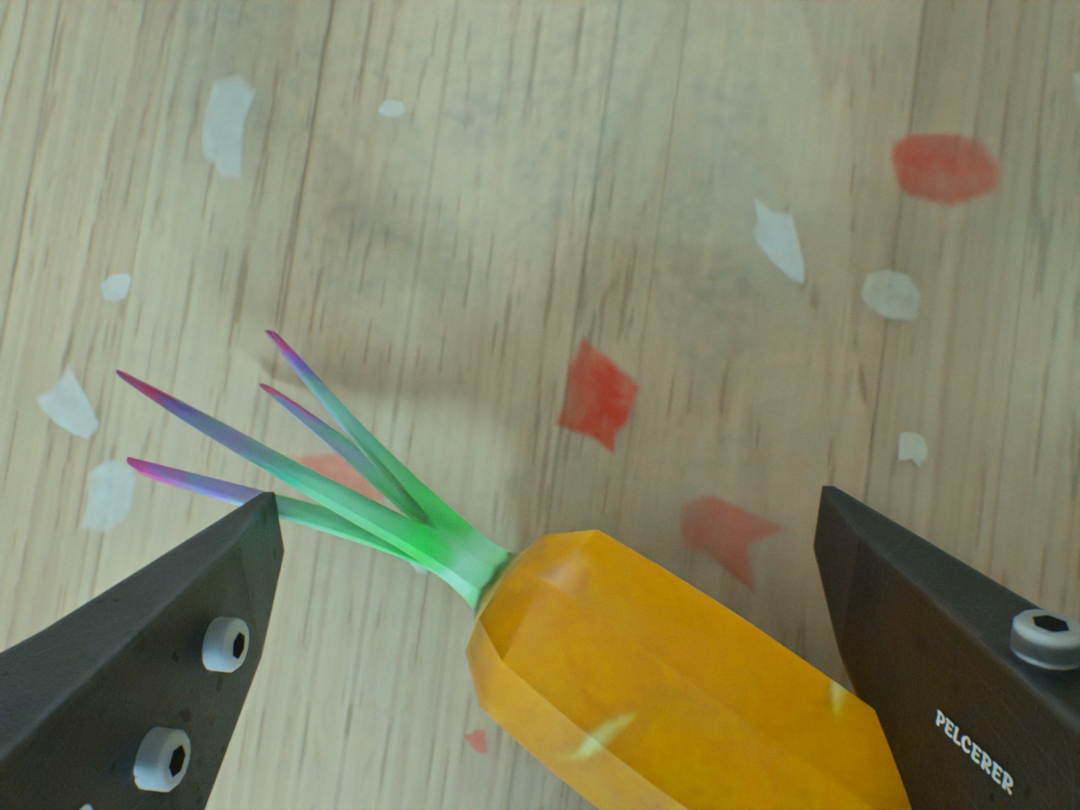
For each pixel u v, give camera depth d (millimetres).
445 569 121
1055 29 135
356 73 144
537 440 137
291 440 141
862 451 133
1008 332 133
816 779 101
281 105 145
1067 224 133
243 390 142
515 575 114
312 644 138
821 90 137
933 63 136
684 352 136
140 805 92
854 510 115
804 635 132
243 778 138
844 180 136
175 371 143
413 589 138
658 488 135
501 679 110
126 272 145
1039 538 130
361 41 144
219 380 143
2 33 150
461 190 141
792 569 133
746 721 103
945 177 135
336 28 145
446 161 142
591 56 141
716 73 139
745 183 137
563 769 111
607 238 139
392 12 144
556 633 107
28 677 83
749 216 137
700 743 102
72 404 144
